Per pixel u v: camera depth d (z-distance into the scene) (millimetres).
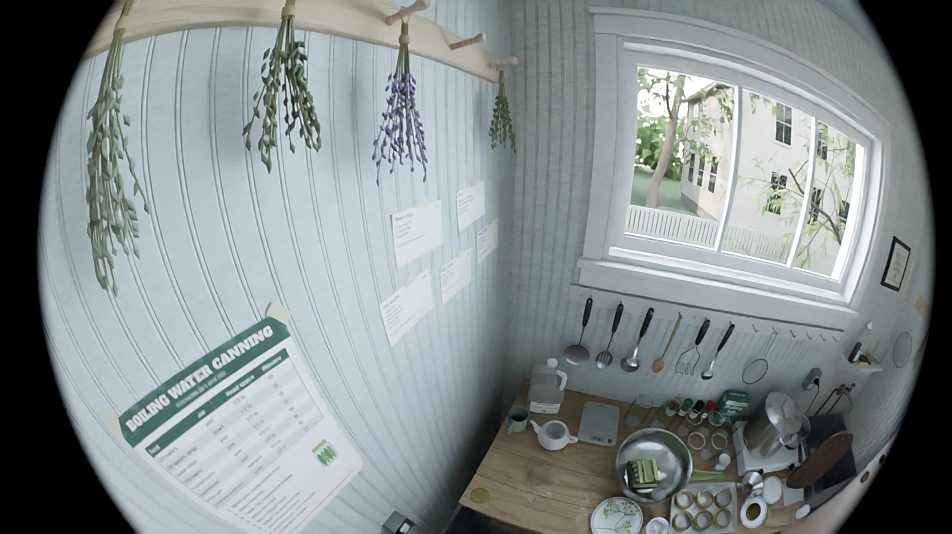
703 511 449
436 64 460
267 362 257
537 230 969
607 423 951
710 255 782
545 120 812
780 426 453
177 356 143
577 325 1038
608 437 885
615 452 828
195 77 119
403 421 562
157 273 127
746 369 744
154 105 87
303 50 224
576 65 697
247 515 161
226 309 208
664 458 724
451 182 604
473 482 763
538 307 1086
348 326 392
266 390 252
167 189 129
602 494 668
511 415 1016
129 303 92
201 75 125
